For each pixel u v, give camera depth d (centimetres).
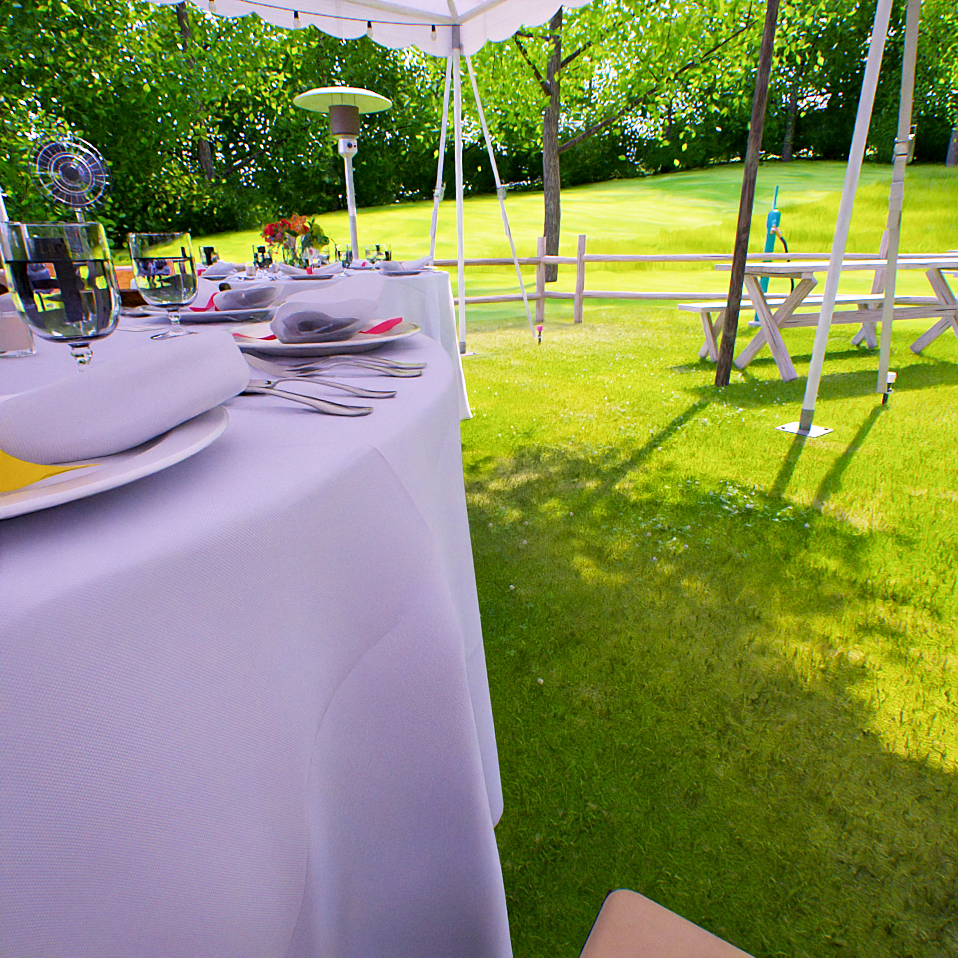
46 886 23.5
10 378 59.7
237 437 39.7
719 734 113.6
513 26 407.6
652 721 119.1
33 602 22.0
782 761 108.5
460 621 57.8
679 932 38.8
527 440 287.8
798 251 1711.3
